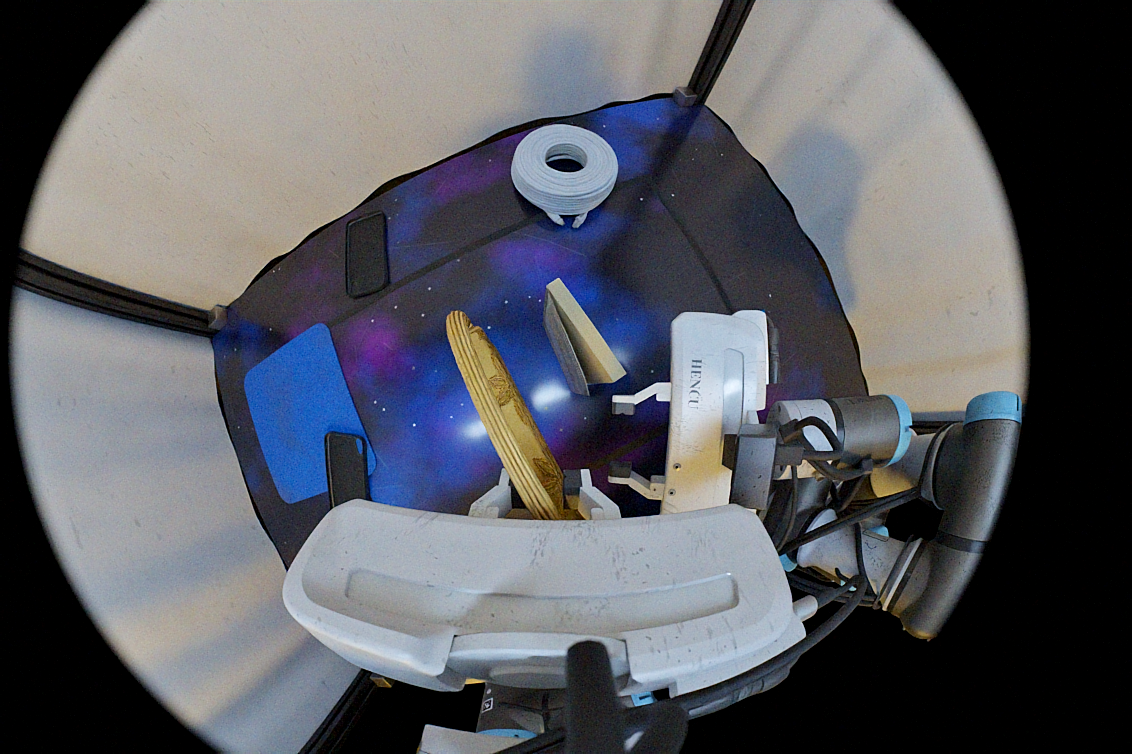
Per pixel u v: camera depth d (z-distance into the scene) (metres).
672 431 0.202
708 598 0.069
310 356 0.451
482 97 0.396
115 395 0.191
